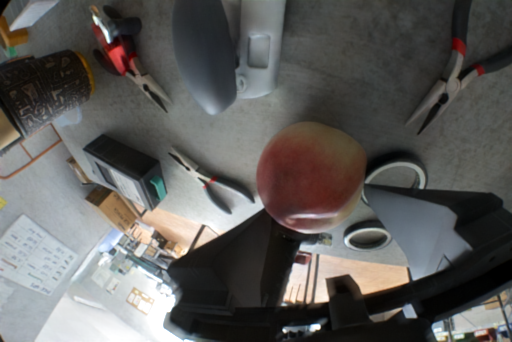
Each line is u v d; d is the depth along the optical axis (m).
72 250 1.243
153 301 4.512
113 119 0.199
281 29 0.082
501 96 0.065
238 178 0.207
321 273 2.513
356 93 0.111
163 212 2.585
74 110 0.200
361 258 0.262
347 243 0.221
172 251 3.330
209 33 0.062
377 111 0.114
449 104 0.088
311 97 0.123
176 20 0.057
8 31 0.087
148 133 0.198
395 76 0.093
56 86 0.113
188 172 0.212
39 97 0.098
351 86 0.109
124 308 4.159
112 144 0.221
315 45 0.098
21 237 0.749
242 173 0.199
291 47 0.103
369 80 0.102
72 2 0.091
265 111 0.141
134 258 3.100
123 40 0.111
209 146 0.185
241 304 0.073
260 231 0.111
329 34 0.091
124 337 2.862
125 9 0.098
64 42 0.126
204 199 0.262
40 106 0.103
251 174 0.196
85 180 1.237
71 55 0.121
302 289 3.447
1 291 0.507
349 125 0.128
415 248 0.068
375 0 0.068
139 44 0.121
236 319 0.062
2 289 0.519
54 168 1.047
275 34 0.084
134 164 0.210
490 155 0.093
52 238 1.037
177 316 0.068
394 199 0.081
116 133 0.218
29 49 0.138
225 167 0.200
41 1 0.070
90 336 1.935
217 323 0.065
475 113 0.082
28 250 0.798
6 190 0.643
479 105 0.077
